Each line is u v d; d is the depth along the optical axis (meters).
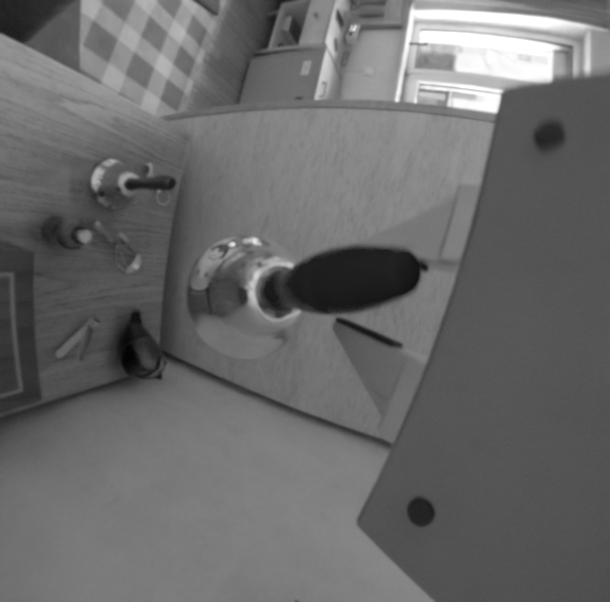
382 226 0.434
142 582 0.177
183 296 0.593
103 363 0.419
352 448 0.458
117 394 0.443
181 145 0.455
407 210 0.418
